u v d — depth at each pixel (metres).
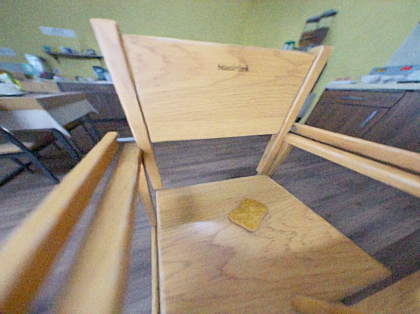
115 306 0.069
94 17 2.197
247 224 0.245
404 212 0.874
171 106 0.210
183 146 1.777
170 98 0.202
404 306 0.207
